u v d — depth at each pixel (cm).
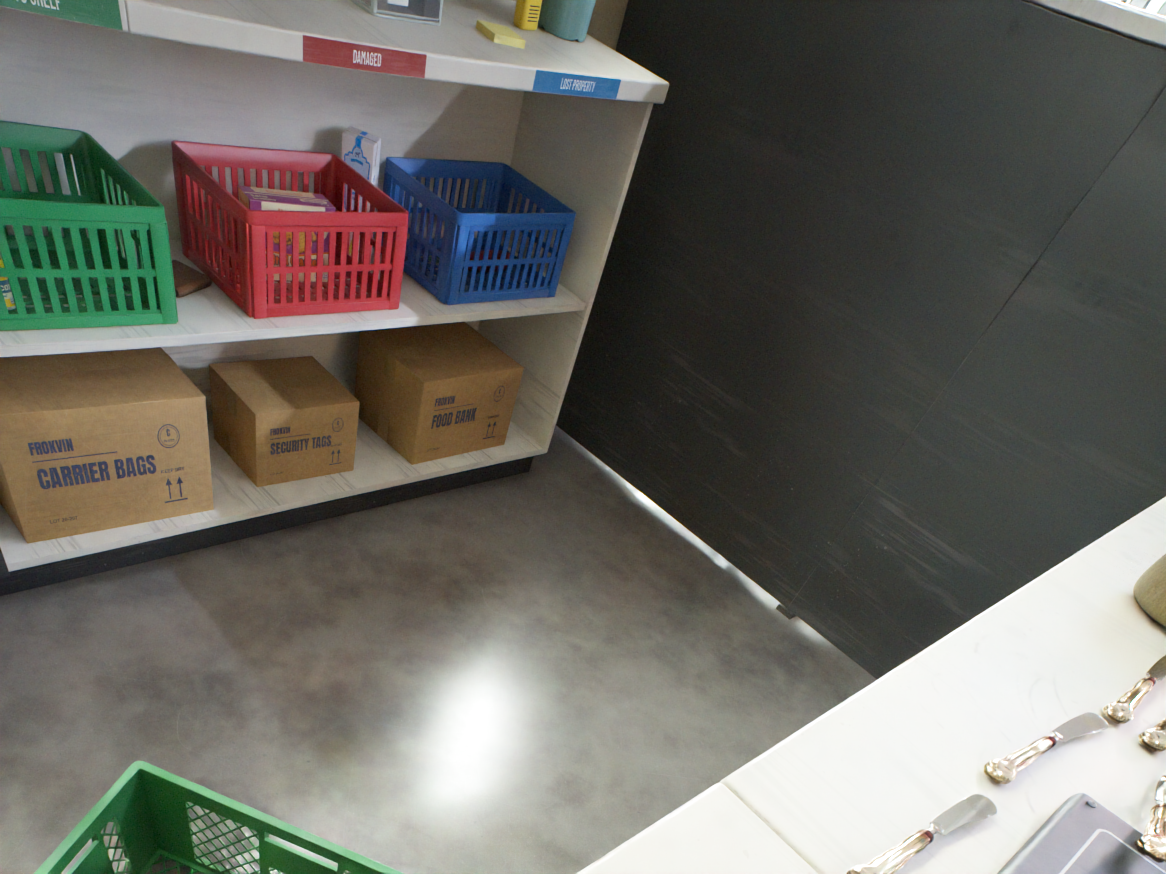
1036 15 145.0
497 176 192.8
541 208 198.0
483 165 188.6
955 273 164.9
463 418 207.9
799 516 210.5
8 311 131.7
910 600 198.1
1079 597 64.5
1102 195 146.6
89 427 147.3
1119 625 62.9
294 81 158.7
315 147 168.8
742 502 221.4
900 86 160.8
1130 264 147.1
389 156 179.6
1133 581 68.3
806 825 41.1
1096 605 64.2
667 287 211.3
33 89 137.1
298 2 128.7
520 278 197.2
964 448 175.7
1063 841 42.9
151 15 108.6
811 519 208.4
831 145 172.3
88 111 142.9
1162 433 152.3
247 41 116.5
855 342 183.0
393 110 173.6
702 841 38.7
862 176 170.2
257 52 118.0
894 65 160.5
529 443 230.6
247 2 120.8
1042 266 155.2
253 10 119.3
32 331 130.9
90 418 146.2
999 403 167.9
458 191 195.9
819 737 45.8
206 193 146.0
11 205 118.5
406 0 138.2
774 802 41.6
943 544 186.9
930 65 156.7
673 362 219.0
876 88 163.6
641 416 234.3
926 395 176.9
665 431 230.3
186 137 153.8
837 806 42.6
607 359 234.7
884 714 48.7
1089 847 43.1
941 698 51.3
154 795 120.4
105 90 142.4
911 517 189.6
